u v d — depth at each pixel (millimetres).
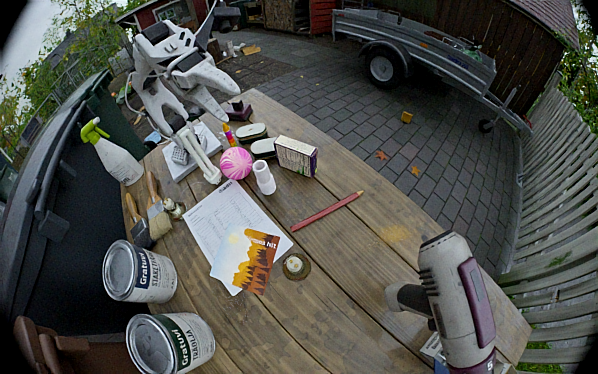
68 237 193
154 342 133
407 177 1267
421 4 1676
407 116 1541
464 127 1605
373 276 284
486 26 1141
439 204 1134
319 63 2347
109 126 671
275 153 411
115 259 191
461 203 1122
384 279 279
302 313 257
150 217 334
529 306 348
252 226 341
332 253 311
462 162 1330
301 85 1981
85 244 248
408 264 293
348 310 256
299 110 1711
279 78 2111
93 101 469
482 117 1749
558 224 415
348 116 1645
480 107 1891
